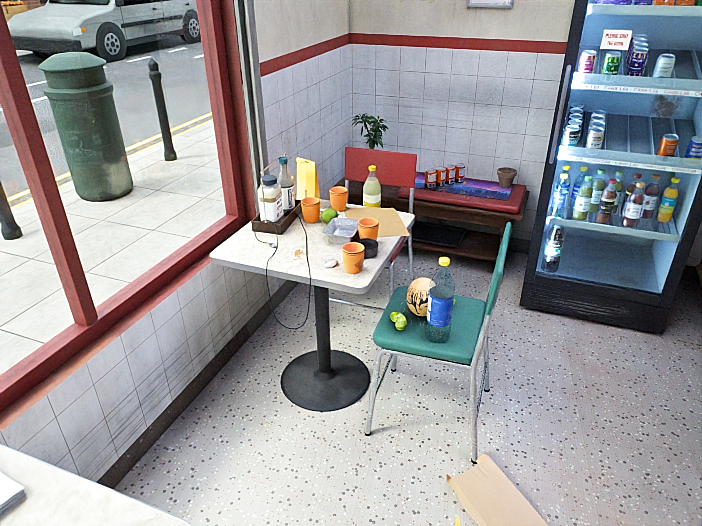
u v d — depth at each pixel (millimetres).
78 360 1707
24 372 1572
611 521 1802
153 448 2087
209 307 2295
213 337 2368
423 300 1919
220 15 2101
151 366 2004
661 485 1920
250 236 2024
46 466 1122
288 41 2508
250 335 2686
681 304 2895
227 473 1983
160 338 2023
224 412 2247
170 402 2157
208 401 2303
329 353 2320
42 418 1578
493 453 2050
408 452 2058
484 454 1960
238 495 1902
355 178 2710
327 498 1888
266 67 2371
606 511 1834
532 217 3266
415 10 2951
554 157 2412
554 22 2731
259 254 1903
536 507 1850
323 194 3223
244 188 2474
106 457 1865
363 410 2249
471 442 2097
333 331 2719
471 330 1932
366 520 1814
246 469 1998
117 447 1909
